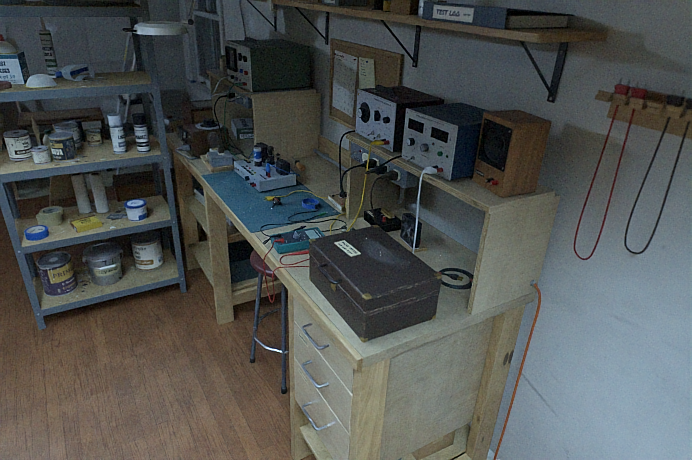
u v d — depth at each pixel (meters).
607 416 1.397
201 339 2.598
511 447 1.778
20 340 2.537
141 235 2.952
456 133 1.286
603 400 1.397
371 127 1.636
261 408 2.199
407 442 1.596
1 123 3.840
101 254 2.717
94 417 2.120
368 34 2.019
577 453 1.519
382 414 1.389
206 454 1.978
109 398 2.217
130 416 2.132
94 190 2.701
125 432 2.057
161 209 2.841
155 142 2.727
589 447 1.474
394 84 1.919
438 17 1.286
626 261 1.252
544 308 1.514
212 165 2.284
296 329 1.624
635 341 1.276
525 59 1.390
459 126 1.283
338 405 1.443
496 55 1.475
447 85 1.681
